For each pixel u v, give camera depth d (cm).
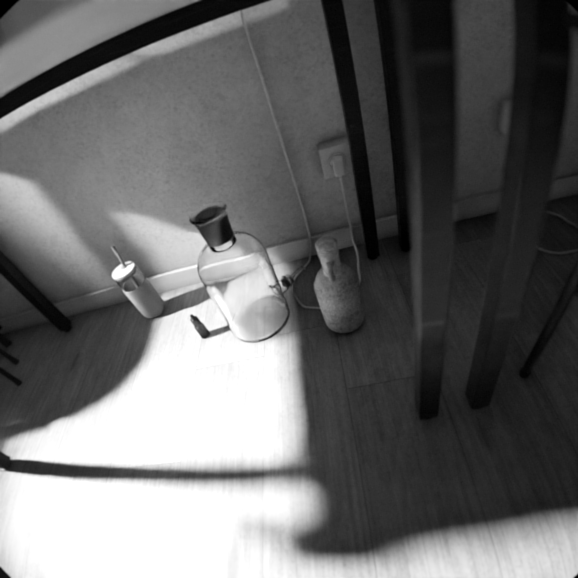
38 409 95.0
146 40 60.4
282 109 80.2
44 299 109.0
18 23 14.3
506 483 53.6
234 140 84.9
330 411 72.1
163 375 91.7
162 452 75.5
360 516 56.8
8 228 98.0
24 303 120.8
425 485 57.4
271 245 108.1
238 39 69.2
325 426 70.1
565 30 20.9
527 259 37.1
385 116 82.1
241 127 82.7
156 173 89.7
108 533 64.8
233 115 80.6
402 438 64.3
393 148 78.9
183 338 99.6
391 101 70.3
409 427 65.3
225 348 92.5
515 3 22.2
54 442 84.9
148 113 78.8
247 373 84.8
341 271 75.0
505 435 59.0
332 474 63.1
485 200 98.3
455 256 93.3
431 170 29.4
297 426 71.7
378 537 53.7
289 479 64.5
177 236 104.1
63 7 14.3
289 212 100.1
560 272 79.7
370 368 76.6
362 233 105.0
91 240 103.3
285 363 83.8
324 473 63.6
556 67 23.1
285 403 76.2
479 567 46.4
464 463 58.0
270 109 78.1
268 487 64.4
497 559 46.4
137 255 108.4
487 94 78.3
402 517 54.9
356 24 67.9
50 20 14.7
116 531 64.8
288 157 88.6
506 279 39.1
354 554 52.9
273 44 70.3
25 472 80.2
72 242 103.4
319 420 71.4
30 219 96.5
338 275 74.6
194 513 64.2
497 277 40.5
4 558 63.3
